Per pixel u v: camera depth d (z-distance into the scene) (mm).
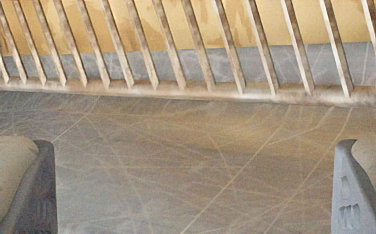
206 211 236
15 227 119
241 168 247
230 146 261
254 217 224
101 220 254
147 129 293
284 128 257
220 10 240
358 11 240
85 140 305
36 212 128
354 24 244
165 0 292
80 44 336
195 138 274
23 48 365
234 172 247
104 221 253
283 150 247
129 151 285
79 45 337
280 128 258
